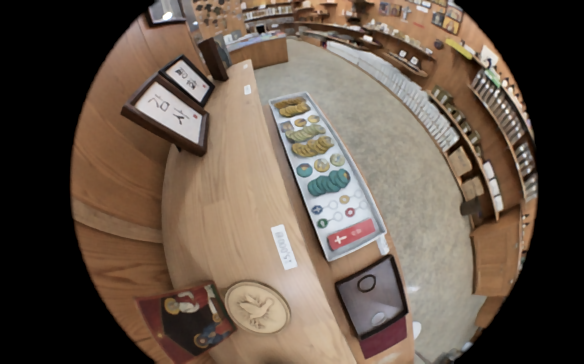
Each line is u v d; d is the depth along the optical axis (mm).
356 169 426
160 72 110
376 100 1456
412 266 732
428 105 1061
